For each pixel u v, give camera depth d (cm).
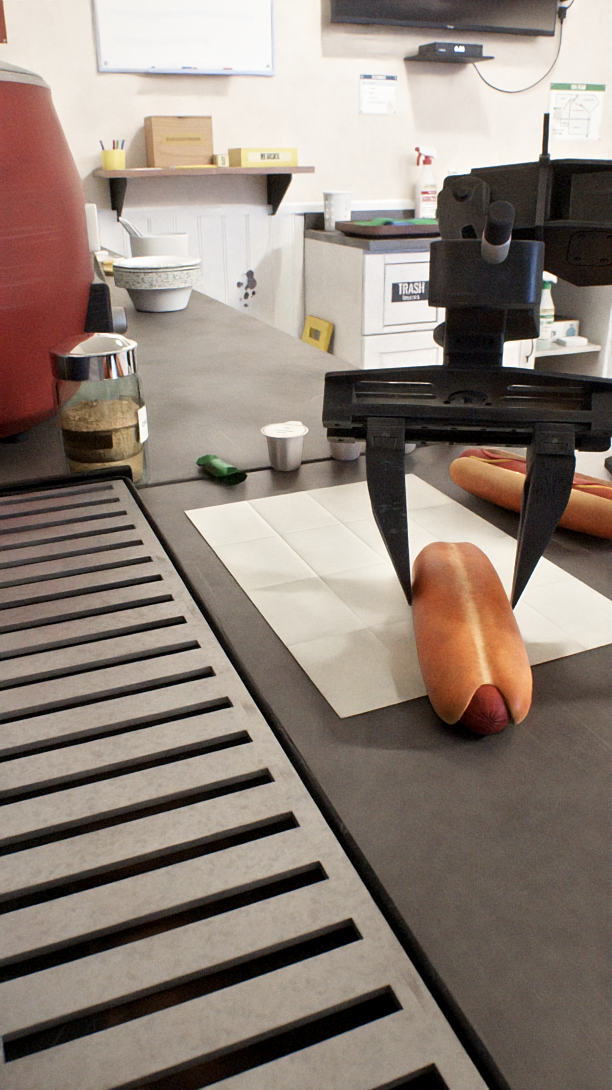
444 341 42.0
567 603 44.2
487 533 52.6
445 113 305.5
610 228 40.8
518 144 321.6
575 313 327.6
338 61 283.6
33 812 25.5
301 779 27.3
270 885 25.5
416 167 309.6
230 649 33.8
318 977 20.2
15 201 59.5
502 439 43.8
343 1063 18.2
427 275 272.4
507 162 322.9
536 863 28.0
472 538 51.9
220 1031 18.9
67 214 65.2
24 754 31.3
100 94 259.8
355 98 290.9
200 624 35.9
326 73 283.7
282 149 270.7
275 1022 19.1
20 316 62.3
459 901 26.6
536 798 30.9
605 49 319.5
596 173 41.9
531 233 42.3
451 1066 18.0
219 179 284.4
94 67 256.1
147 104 266.2
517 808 30.4
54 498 49.6
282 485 60.9
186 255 145.8
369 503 57.4
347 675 38.3
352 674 38.4
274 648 40.7
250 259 299.1
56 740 29.0
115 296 148.7
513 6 290.2
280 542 51.7
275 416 77.3
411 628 42.1
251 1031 18.9
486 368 40.0
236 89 274.7
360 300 269.7
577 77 319.8
